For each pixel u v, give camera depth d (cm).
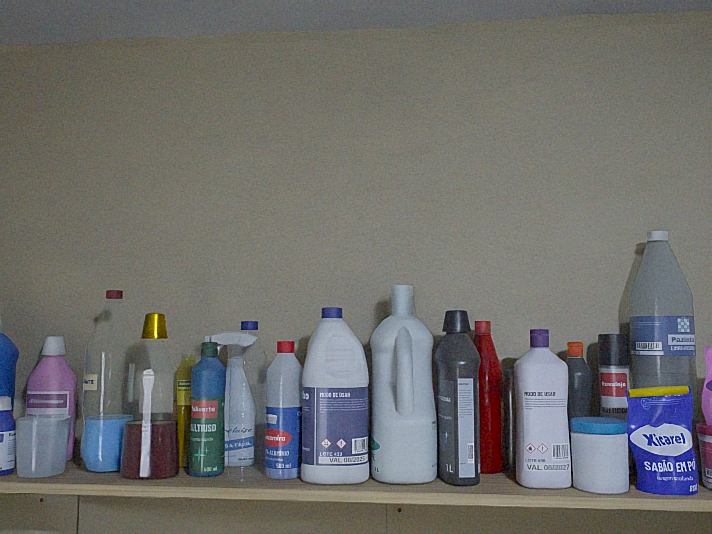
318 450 112.6
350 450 112.5
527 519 128.1
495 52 139.1
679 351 117.9
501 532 128.3
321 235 138.9
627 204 133.0
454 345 115.1
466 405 111.8
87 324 142.3
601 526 126.5
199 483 113.4
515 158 136.4
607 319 131.1
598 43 137.1
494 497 105.7
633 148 134.1
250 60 144.7
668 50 135.4
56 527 137.6
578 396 121.4
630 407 110.4
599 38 137.2
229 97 144.3
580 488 107.9
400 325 120.5
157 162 144.4
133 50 147.6
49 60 149.5
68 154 146.7
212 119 144.2
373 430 115.8
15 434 122.2
